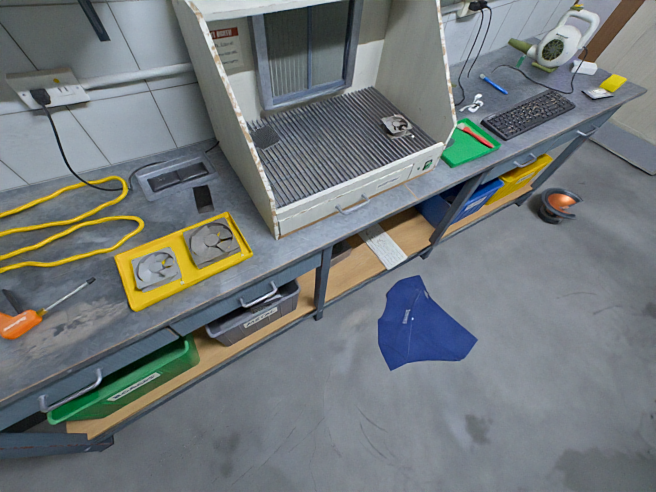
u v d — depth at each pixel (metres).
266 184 0.709
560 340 1.594
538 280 1.784
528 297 1.717
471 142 1.185
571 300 1.727
